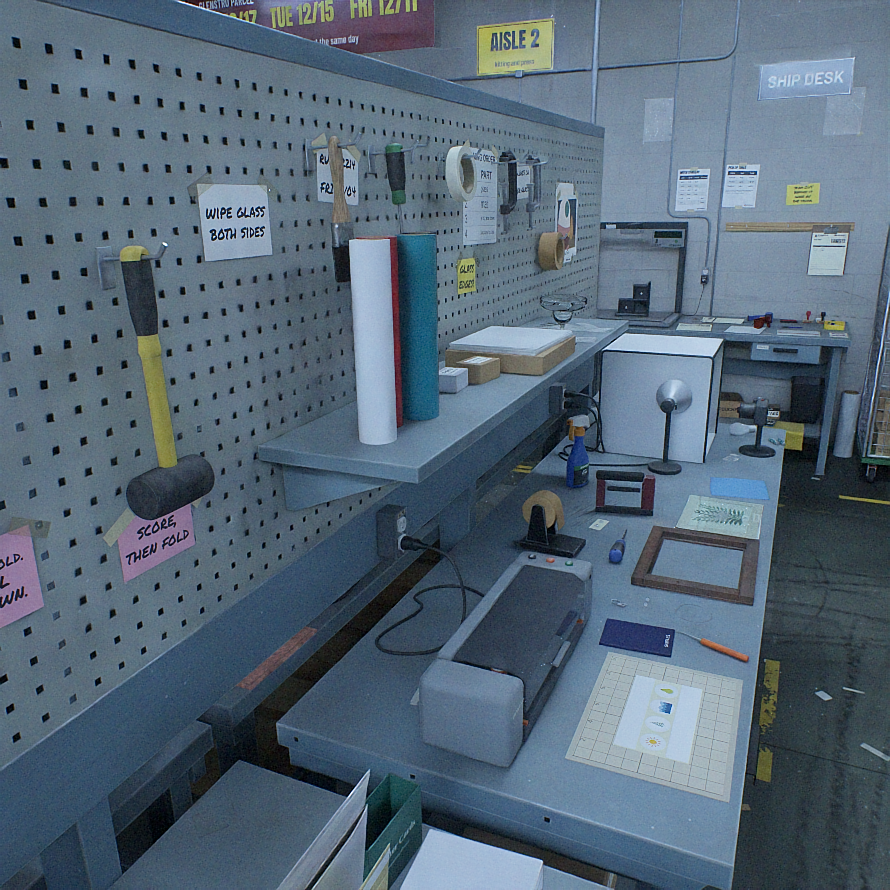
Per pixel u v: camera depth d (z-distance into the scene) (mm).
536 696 1341
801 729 2653
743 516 2144
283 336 1231
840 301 5292
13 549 831
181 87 977
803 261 5315
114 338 926
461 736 1223
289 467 1260
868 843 2185
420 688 1233
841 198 5114
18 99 782
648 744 1265
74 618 921
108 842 1017
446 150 1690
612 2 5344
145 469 996
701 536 1986
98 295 898
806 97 5031
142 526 1001
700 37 5184
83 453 905
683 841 1078
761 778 2434
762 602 1702
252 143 1111
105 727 984
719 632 1589
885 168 4966
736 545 1954
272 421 1231
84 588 929
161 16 933
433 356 1296
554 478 2468
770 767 2480
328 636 1665
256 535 1227
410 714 1353
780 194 5256
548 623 1385
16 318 807
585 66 5535
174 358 1020
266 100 1128
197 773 1336
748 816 2288
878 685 2881
